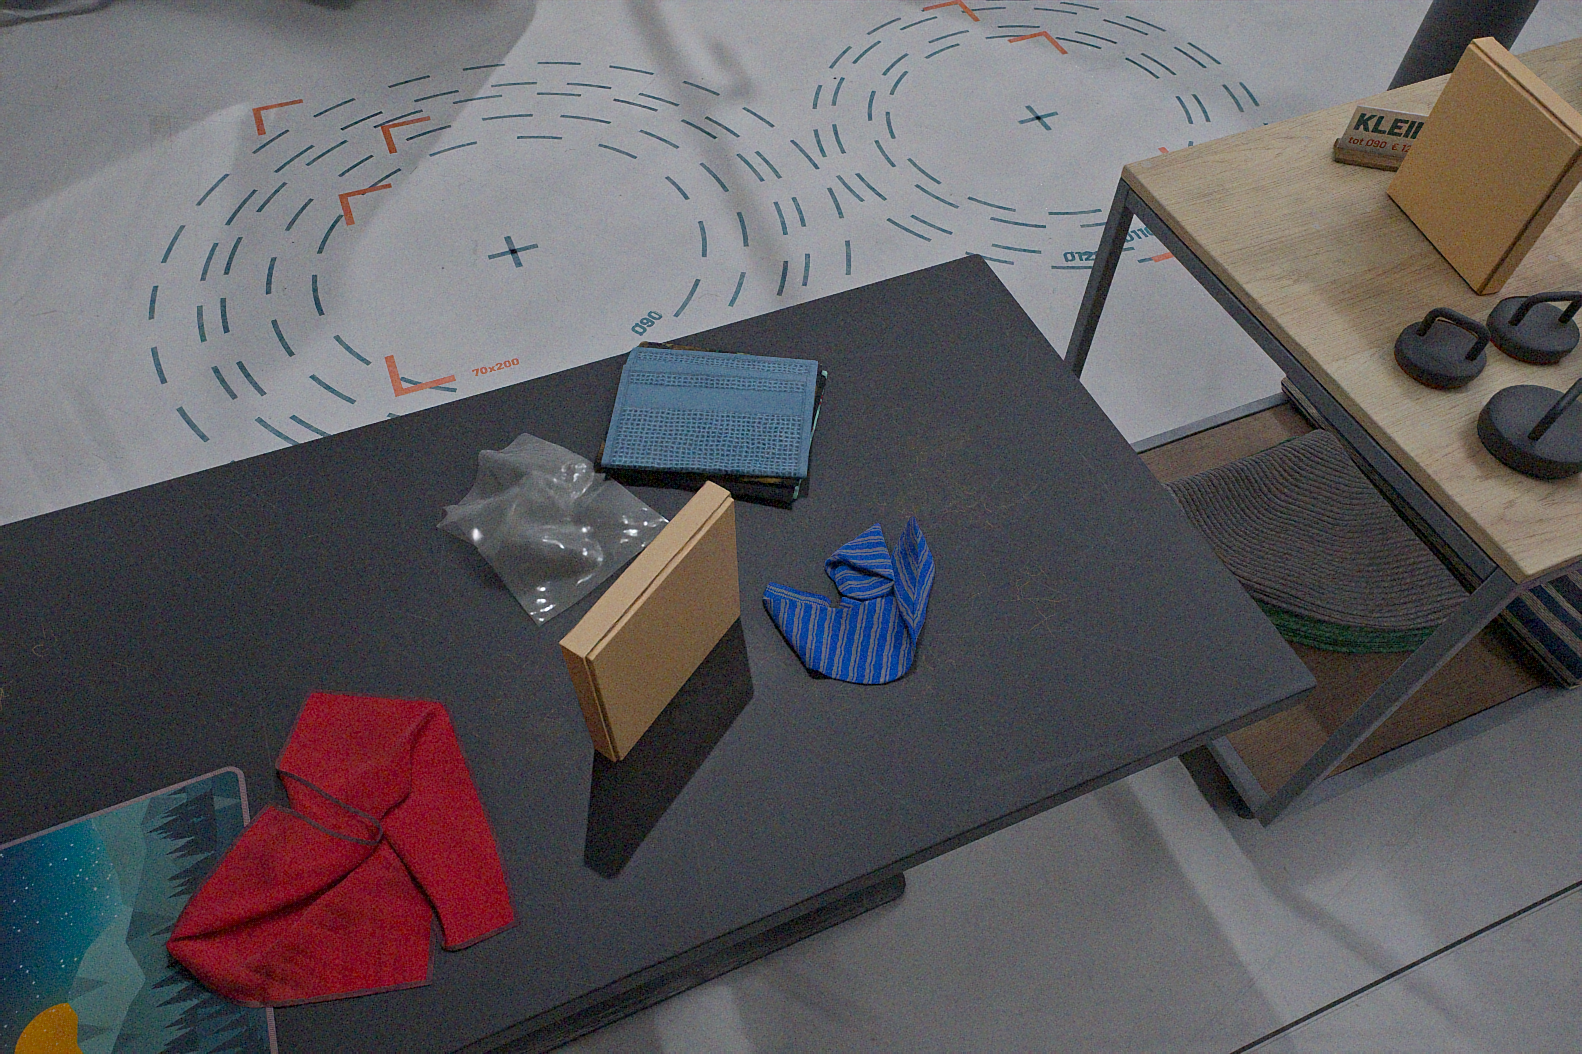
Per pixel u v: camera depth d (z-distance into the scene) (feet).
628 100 9.629
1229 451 6.537
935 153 9.214
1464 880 5.606
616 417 3.990
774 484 3.860
